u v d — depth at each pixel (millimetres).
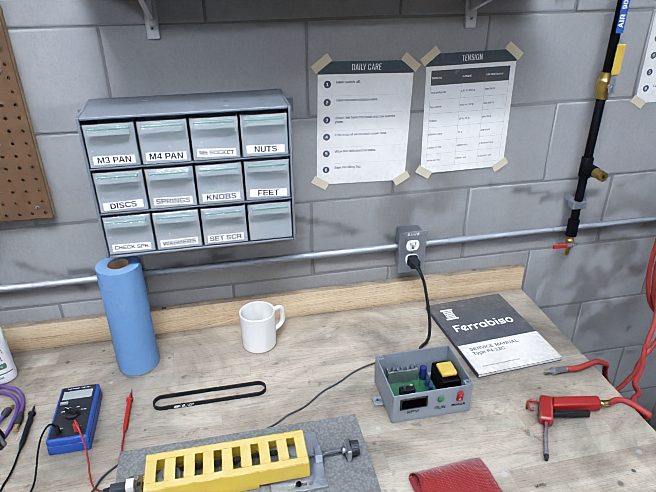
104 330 1350
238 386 1215
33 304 1308
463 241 1453
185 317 1381
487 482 988
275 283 1419
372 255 1440
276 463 893
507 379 1236
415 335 1377
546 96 1332
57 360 1302
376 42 1191
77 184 1200
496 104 1312
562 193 1472
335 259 1422
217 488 877
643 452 1057
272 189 1139
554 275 1600
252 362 1292
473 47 1240
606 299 1689
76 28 1063
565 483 997
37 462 1006
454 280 1501
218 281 1381
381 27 1179
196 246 1168
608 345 1784
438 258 1488
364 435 1098
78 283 1284
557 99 1342
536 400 1160
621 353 1817
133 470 930
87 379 1244
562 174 1444
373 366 1277
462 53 1238
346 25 1162
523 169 1414
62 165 1175
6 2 1019
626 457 1047
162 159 1064
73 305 1330
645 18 1292
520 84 1303
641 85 1368
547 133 1380
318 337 1373
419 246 1397
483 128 1334
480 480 989
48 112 1121
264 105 1068
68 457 1055
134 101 1102
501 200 1442
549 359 1280
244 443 929
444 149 1339
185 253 1327
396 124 1284
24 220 1212
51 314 1330
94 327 1341
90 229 1252
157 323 1372
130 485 878
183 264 1340
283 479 899
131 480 886
